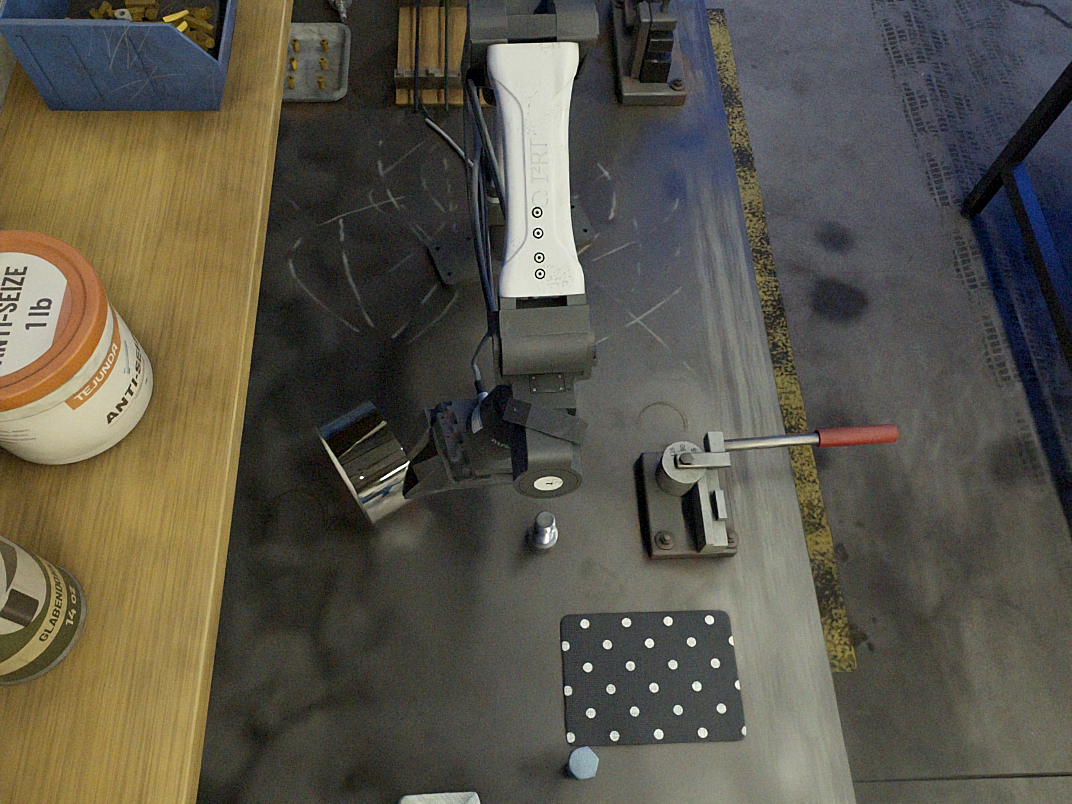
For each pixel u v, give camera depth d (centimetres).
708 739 79.2
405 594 84.5
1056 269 189.1
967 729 166.3
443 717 79.5
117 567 47.7
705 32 121.4
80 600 46.3
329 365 95.7
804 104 239.0
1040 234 193.3
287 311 98.7
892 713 167.1
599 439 92.7
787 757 79.0
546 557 86.6
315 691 80.2
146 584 47.4
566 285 63.2
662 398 95.2
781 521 89.1
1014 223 222.4
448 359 96.5
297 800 76.1
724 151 111.6
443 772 77.5
